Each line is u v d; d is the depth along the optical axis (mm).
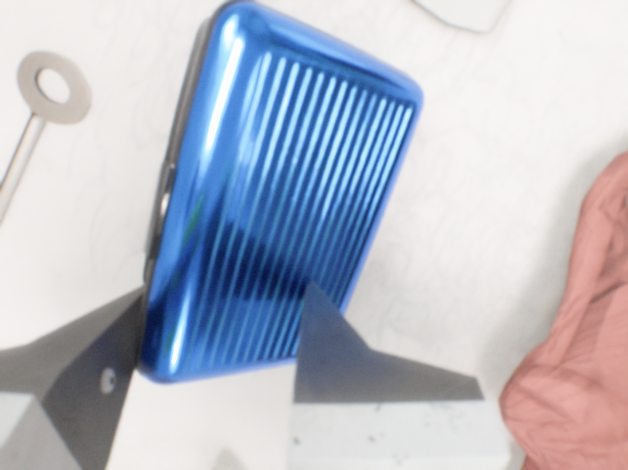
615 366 126
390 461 68
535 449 153
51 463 82
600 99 145
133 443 211
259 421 200
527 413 147
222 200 104
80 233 177
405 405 76
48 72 158
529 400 146
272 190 111
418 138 155
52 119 160
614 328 127
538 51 143
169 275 108
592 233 135
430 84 149
